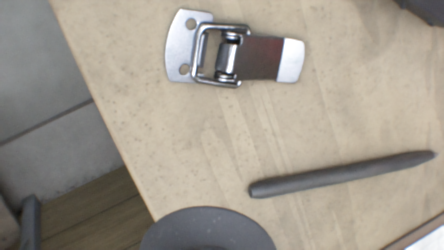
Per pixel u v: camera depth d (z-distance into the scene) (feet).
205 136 0.736
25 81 3.353
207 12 0.657
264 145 0.786
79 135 3.675
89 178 3.844
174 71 0.671
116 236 3.060
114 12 0.612
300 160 0.828
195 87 0.699
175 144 0.721
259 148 0.784
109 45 0.626
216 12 0.668
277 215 0.856
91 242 3.083
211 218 0.233
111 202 3.452
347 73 0.798
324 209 0.897
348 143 0.858
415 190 0.989
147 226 3.056
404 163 0.898
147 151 0.707
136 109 0.676
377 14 0.777
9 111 3.383
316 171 0.843
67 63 3.431
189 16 0.649
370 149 0.886
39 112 3.480
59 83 3.462
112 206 3.407
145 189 0.730
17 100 3.379
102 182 3.761
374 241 0.998
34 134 3.526
